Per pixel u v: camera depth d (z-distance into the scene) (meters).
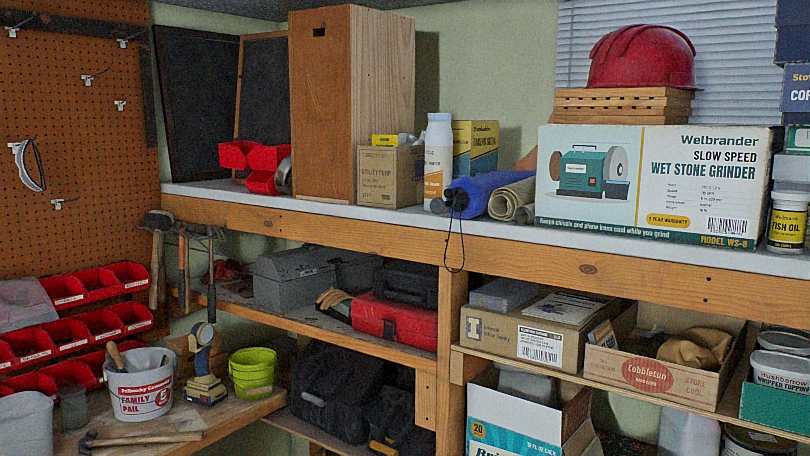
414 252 1.540
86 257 1.966
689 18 1.628
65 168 1.881
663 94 1.209
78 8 1.859
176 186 2.102
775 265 1.082
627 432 1.925
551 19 1.872
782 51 1.083
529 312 1.431
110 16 1.942
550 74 1.899
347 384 1.893
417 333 1.615
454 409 1.578
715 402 1.175
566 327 1.348
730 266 1.125
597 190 1.270
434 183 1.528
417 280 1.658
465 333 1.495
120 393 1.789
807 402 1.085
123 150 2.028
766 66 1.550
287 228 1.801
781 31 1.080
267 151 1.842
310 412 1.947
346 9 1.574
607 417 1.956
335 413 1.871
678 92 1.288
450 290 1.494
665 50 1.269
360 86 1.631
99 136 1.956
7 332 1.788
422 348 1.619
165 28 2.106
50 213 1.859
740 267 1.115
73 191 1.908
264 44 2.038
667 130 1.173
